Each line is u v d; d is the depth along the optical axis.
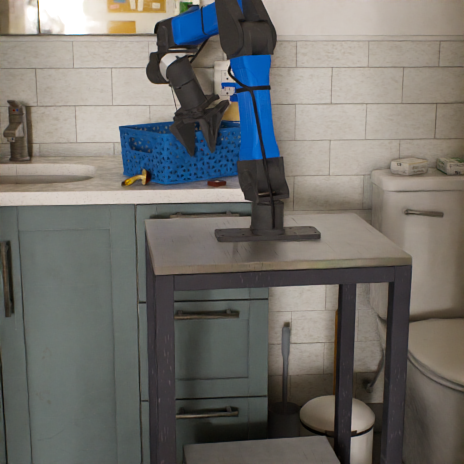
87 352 1.998
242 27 1.616
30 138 2.360
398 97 2.429
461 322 2.258
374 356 2.606
